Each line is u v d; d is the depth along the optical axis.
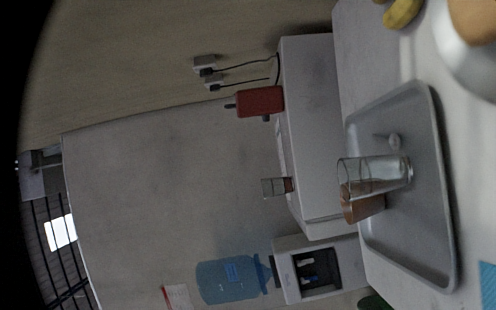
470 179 0.378
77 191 1.485
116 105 1.275
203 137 1.884
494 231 0.351
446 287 0.426
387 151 0.579
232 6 0.676
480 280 0.383
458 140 0.388
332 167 0.961
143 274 1.714
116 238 1.629
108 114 1.406
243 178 2.003
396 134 0.535
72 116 1.129
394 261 0.583
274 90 0.914
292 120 0.909
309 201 0.939
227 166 1.957
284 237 2.034
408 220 0.546
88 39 0.517
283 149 1.150
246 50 1.066
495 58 0.304
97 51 0.607
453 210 0.421
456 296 0.444
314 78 0.926
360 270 1.933
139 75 0.961
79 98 0.915
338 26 0.740
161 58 0.874
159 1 0.519
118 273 1.627
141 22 0.575
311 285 1.925
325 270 1.958
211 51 0.970
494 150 0.333
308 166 0.933
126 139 1.654
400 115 0.511
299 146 0.920
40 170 1.571
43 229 6.452
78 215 1.488
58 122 1.113
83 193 1.510
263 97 0.904
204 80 1.347
